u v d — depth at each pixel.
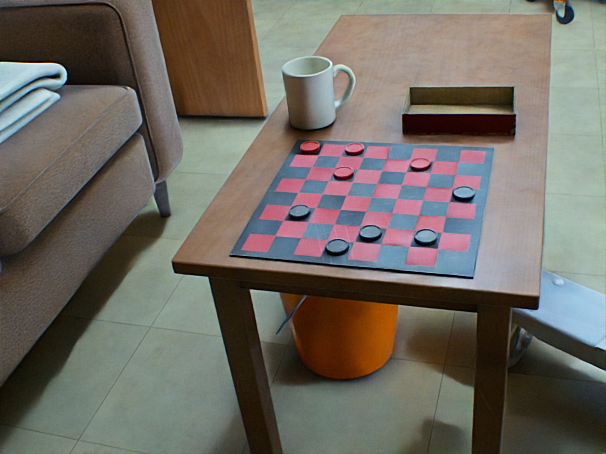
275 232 0.953
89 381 1.428
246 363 1.056
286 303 1.286
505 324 0.876
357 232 0.932
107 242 1.526
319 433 1.262
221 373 1.406
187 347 1.477
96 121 1.419
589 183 1.787
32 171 1.268
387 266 0.869
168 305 1.592
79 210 1.420
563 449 1.173
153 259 1.738
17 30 1.568
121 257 1.760
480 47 1.381
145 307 1.595
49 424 1.346
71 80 1.604
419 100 1.199
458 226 0.918
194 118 2.342
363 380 1.350
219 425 1.301
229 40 2.138
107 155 1.446
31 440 1.318
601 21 2.633
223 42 2.148
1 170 1.256
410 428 1.247
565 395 1.264
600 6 2.759
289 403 1.325
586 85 2.223
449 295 0.836
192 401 1.355
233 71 2.195
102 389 1.406
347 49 1.445
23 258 1.280
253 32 2.117
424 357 1.379
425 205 0.964
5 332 1.236
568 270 1.532
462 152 1.064
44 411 1.374
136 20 1.525
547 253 1.586
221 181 1.998
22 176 1.250
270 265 0.903
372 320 1.262
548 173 1.844
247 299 1.013
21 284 1.268
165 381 1.405
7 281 1.236
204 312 1.559
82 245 1.439
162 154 1.694
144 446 1.280
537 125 1.111
